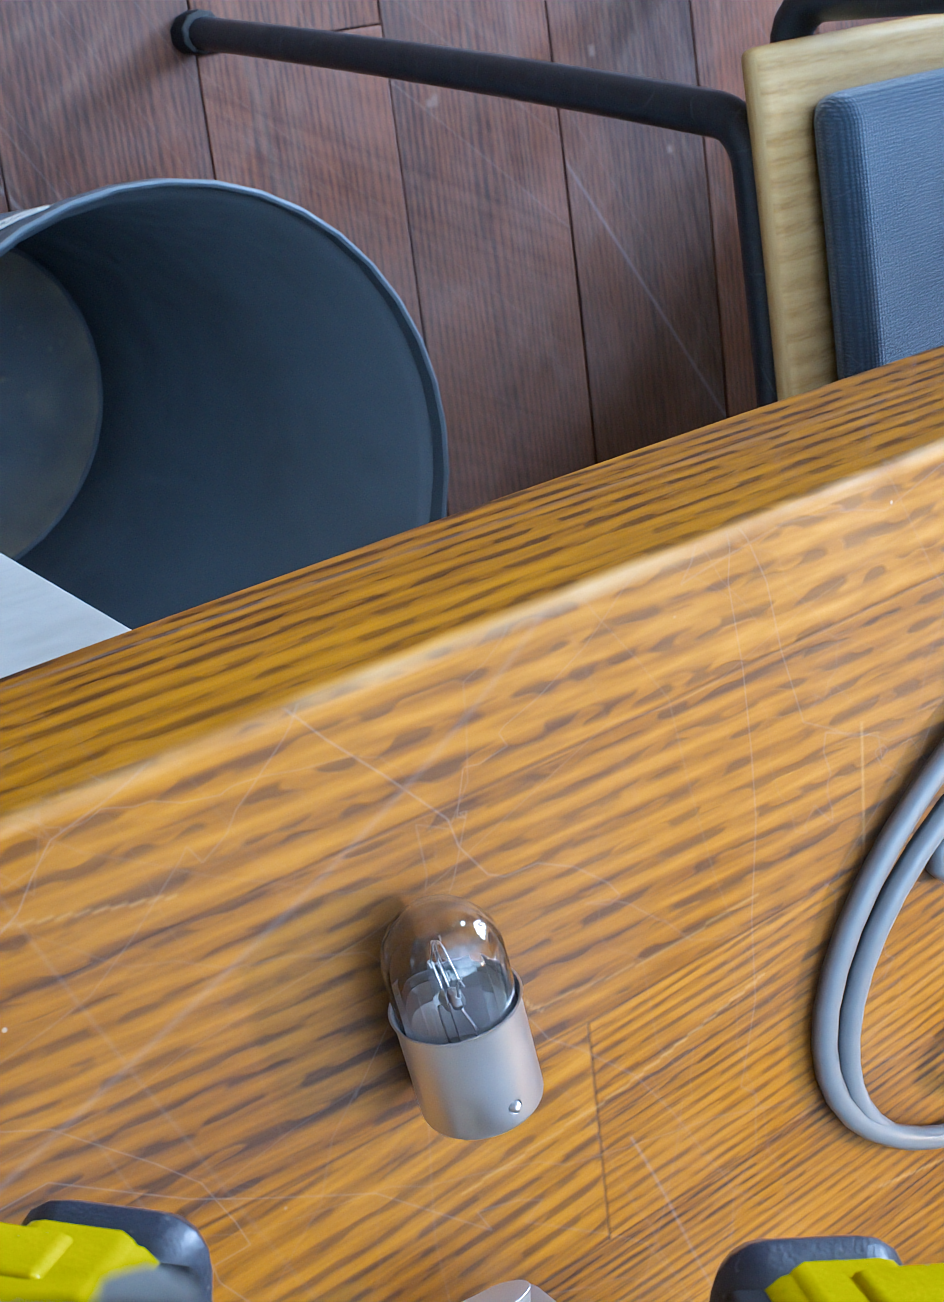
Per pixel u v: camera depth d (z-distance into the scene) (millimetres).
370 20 992
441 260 1067
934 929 271
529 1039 201
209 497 871
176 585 861
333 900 197
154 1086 188
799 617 231
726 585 221
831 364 651
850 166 604
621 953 228
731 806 233
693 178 1170
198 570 857
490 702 203
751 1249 111
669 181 1158
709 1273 261
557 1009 223
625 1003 231
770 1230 267
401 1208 216
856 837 251
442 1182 219
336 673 192
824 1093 260
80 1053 182
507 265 1097
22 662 224
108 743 183
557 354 1140
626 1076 235
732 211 1199
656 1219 248
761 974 247
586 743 214
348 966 200
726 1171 255
